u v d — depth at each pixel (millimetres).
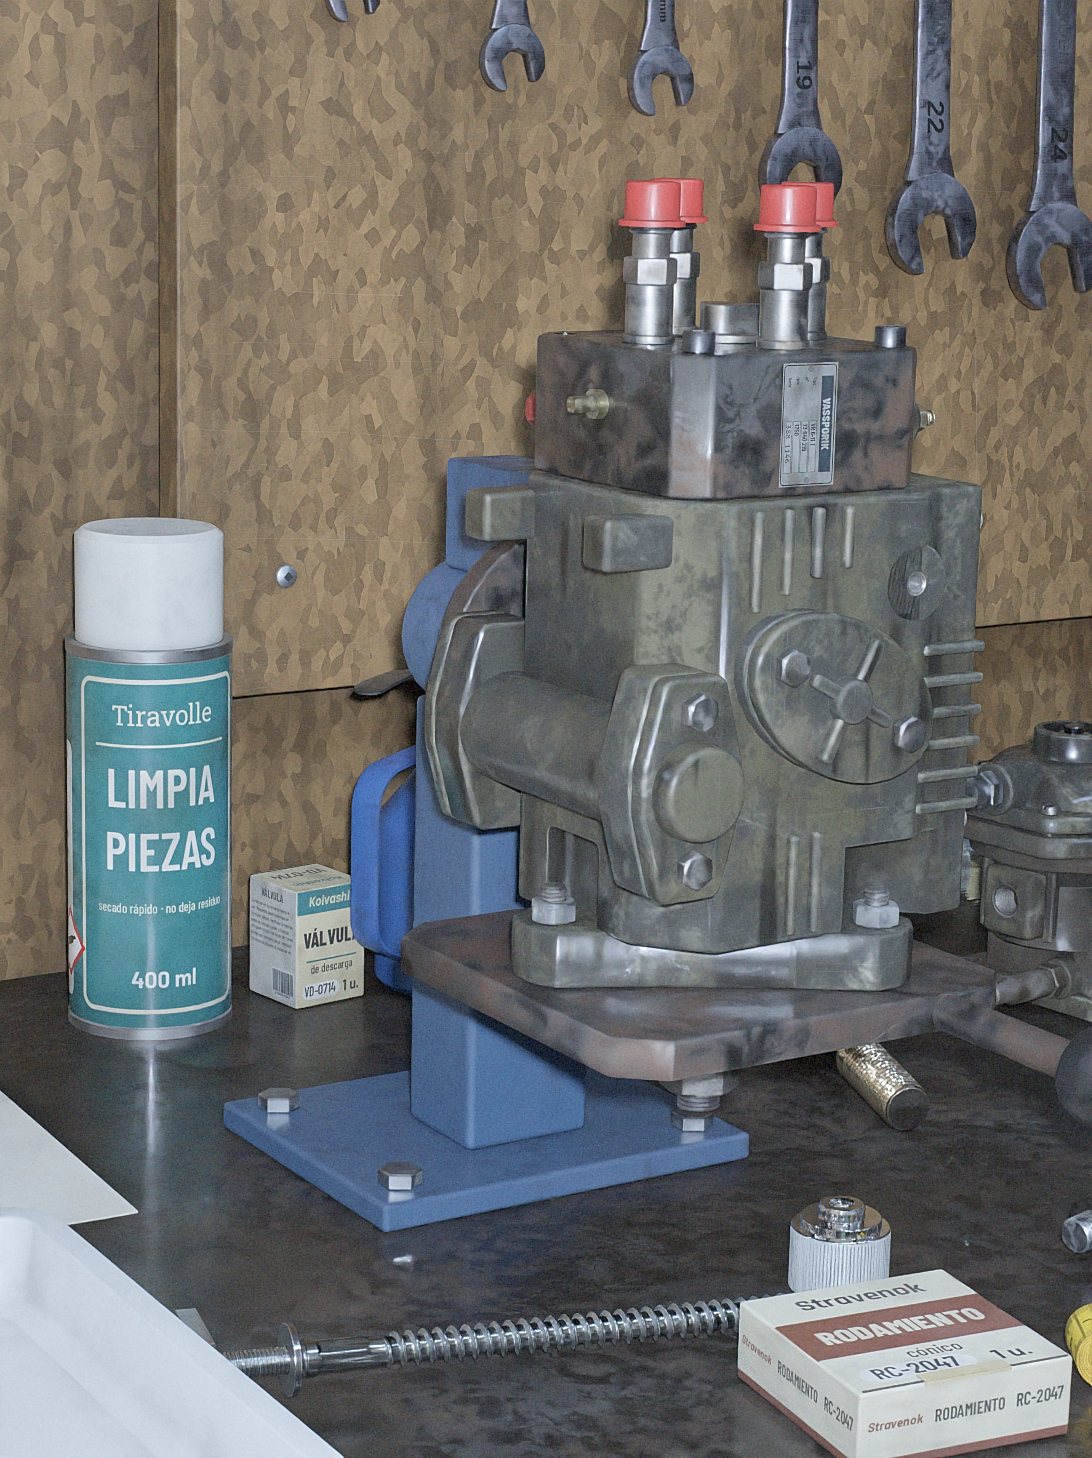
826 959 904
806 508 869
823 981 906
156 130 1223
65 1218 991
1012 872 1233
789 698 865
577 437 898
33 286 1207
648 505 862
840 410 878
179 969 1179
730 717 856
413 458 1274
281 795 1314
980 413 1440
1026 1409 840
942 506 904
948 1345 848
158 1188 1022
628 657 876
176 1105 1106
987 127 1409
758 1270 963
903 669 886
